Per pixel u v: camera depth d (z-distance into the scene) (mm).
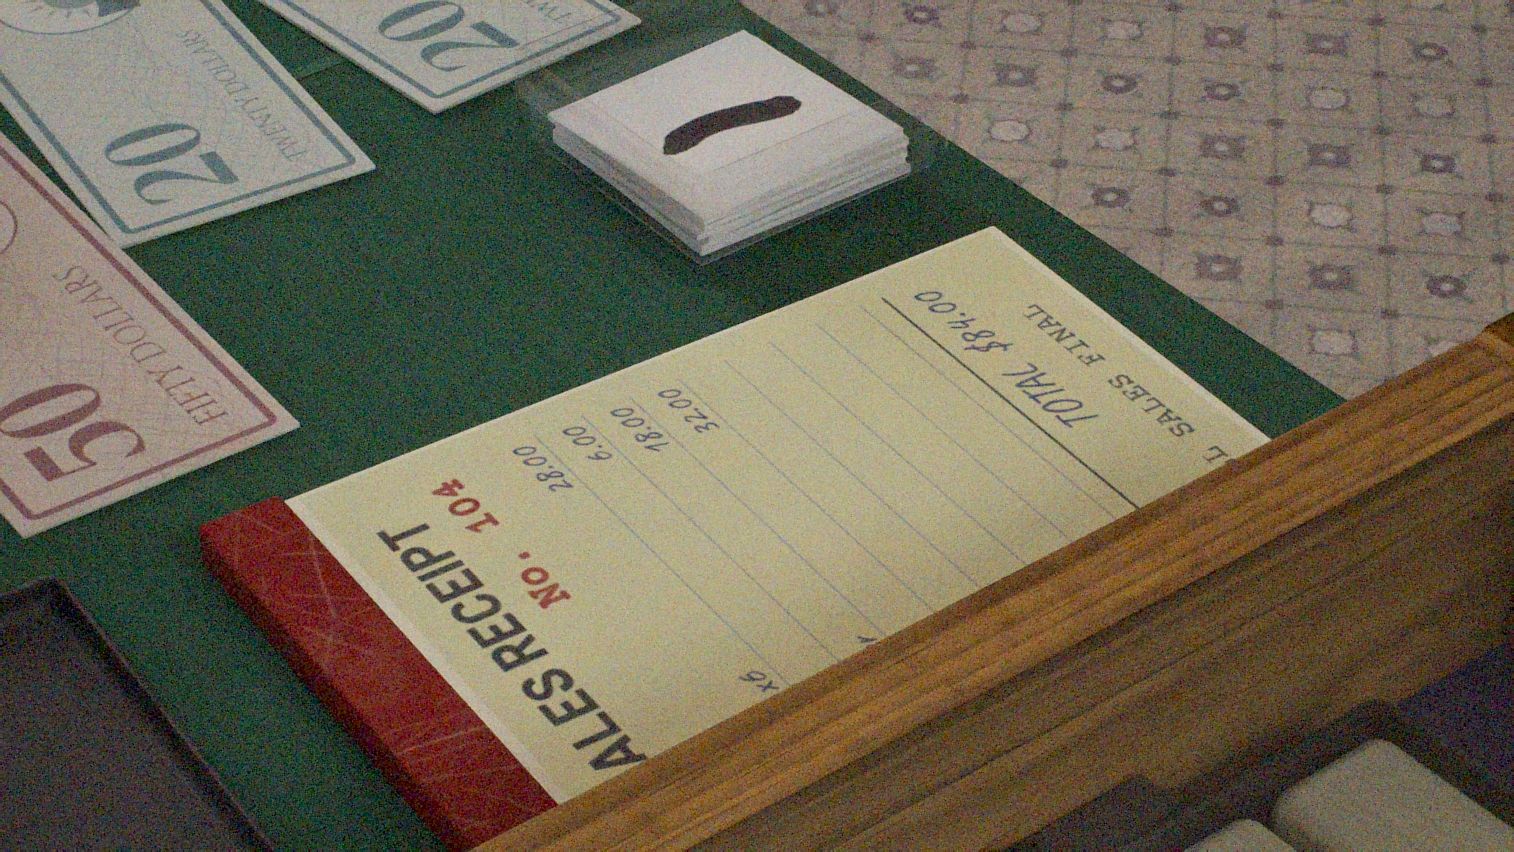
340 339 813
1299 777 651
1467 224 2165
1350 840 634
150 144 879
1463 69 2307
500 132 882
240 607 738
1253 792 643
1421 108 2271
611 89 871
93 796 689
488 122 886
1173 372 782
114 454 779
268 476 773
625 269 834
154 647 728
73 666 720
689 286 828
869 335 795
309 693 716
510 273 833
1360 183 2203
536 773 683
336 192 862
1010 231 843
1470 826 636
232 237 847
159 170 869
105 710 709
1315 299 2105
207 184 864
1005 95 2292
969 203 853
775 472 756
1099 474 753
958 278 812
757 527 741
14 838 680
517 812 672
